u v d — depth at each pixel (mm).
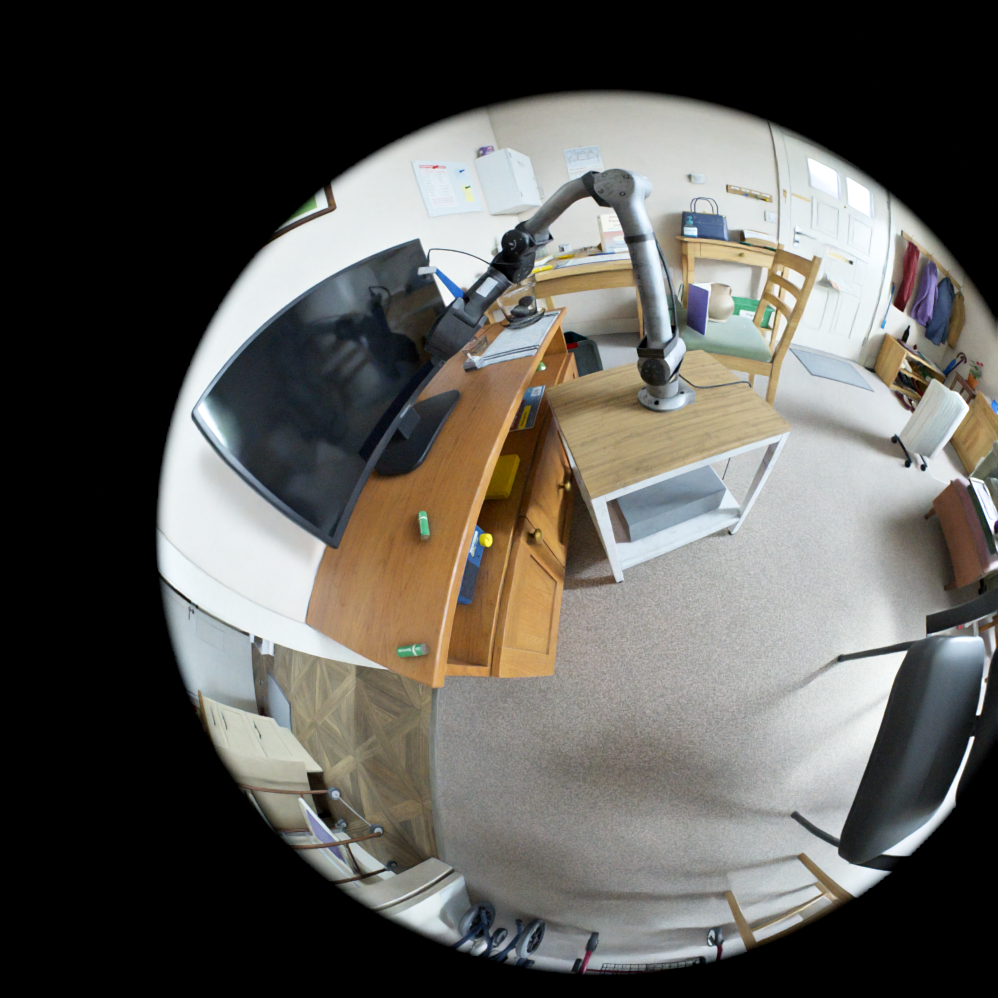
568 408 573
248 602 181
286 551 301
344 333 231
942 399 493
